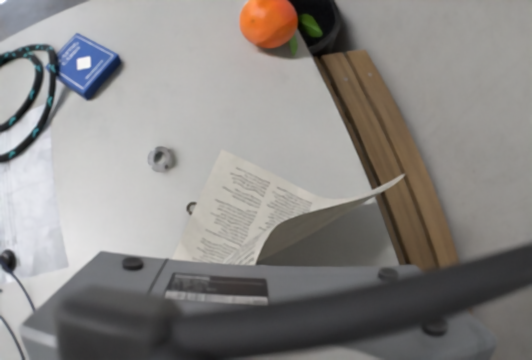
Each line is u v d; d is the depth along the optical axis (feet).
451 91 1.908
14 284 0.927
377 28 2.473
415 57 2.155
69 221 1.031
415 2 1.904
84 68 1.155
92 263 0.262
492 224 1.803
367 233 1.114
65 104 1.168
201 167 1.136
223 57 1.286
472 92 1.715
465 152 1.943
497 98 1.518
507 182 1.602
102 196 1.072
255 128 1.199
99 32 1.293
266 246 0.795
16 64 1.215
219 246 1.056
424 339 0.176
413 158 2.333
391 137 2.370
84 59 1.169
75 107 1.167
